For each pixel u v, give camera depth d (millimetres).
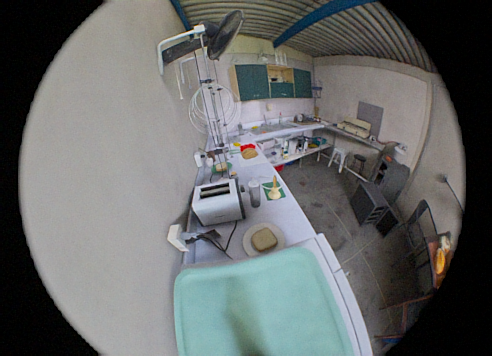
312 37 943
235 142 1739
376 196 1022
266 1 368
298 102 2366
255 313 150
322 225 1427
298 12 452
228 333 116
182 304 162
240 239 602
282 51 1573
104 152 176
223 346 90
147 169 365
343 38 617
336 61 1328
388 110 910
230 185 664
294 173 2442
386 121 1042
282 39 1141
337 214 1490
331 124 2217
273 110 2294
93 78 81
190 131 972
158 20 213
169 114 582
